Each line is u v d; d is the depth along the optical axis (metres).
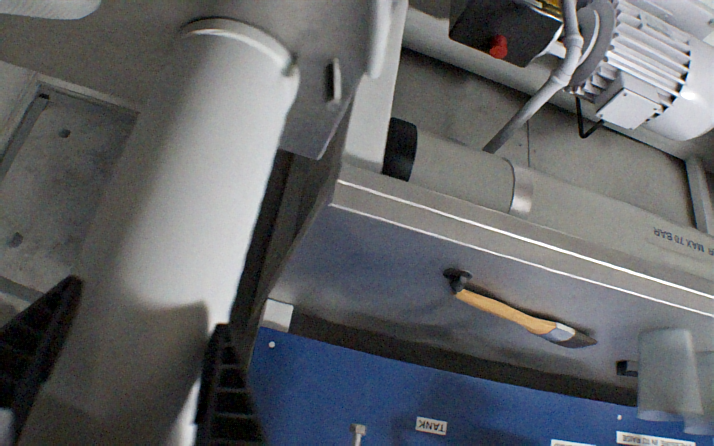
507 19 0.926
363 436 0.631
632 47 0.922
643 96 0.919
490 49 0.955
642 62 0.920
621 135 1.451
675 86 0.955
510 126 0.921
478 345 0.718
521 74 1.318
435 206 0.431
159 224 0.182
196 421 0.154
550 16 0.902
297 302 0.688
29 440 0.143
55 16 0.208
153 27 0.246
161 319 0.168
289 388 0.635
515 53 0.990
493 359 0.768
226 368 0.159
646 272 0.466
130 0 0.233
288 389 0.634
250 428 0.149
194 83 0.214
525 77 1.324
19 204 0.865
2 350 0.129
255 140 0.219
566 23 0.811
